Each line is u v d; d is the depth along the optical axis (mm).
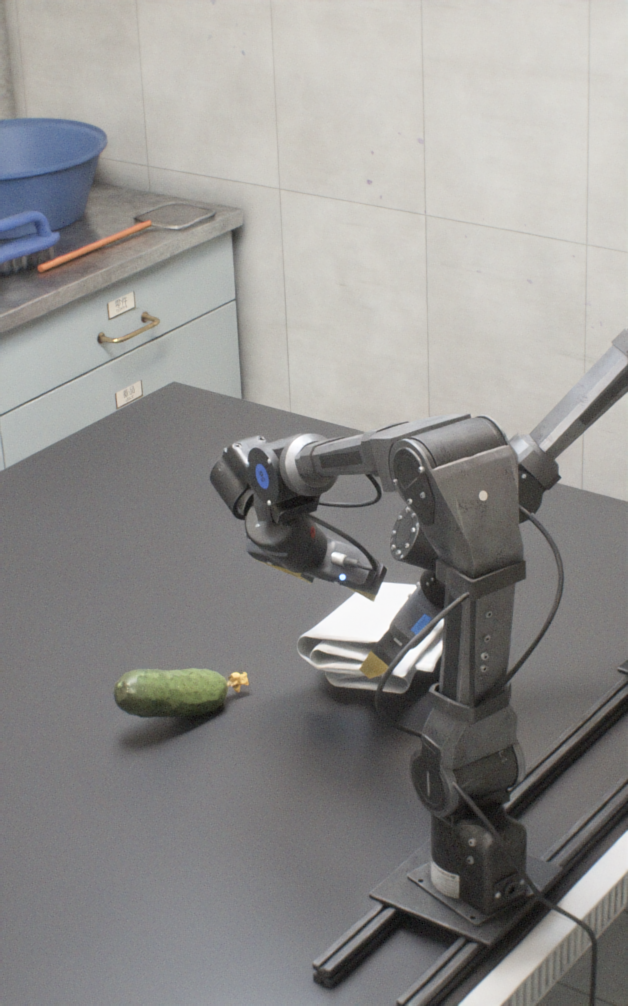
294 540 1809
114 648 2144
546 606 2192
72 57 3454
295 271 3333
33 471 2575
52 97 3523
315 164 3216
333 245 3260
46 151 3438
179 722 2001
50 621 2205
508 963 1637
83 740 1976
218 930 1689
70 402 3100
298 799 1868
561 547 2320
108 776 1915
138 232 3226
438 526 1505
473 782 1614
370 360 3308
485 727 1600
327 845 1798
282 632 2163
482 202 3044
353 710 2010
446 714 1588
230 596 2243
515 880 1649
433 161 3070
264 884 1747
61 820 1849
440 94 3013
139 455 2608
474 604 1509
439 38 2973
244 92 3248
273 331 3417
